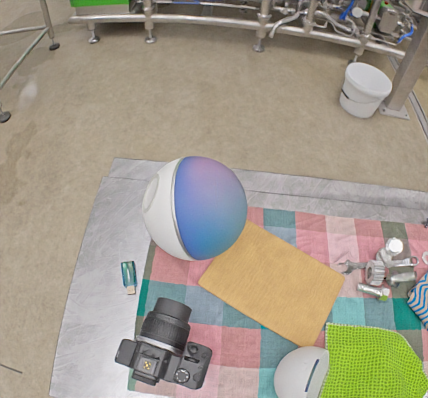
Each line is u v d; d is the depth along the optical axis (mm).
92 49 2322
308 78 2234
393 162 1843
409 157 1880
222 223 427
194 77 2148
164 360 365
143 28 2517
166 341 394
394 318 487
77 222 1502
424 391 404
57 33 2490
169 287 504
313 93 2139
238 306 490
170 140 1817
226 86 2111
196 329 469
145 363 359
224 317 483
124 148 1768
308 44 2518
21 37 2485
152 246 539
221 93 2067
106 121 1878
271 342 464
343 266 536
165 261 527
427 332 471
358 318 488
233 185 447
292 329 471
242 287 507
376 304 502
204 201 416
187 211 413
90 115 1903
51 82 2083
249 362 446
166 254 532
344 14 2044
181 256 454
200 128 1880
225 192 431
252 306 491
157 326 403
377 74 1984
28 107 1935
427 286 493
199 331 468
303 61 2357
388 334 461
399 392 376
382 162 1834
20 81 2096
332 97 2133
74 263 1388
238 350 456
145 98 2005
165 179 435
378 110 2107
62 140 1782
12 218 1484
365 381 410
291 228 574
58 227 1479
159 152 1765
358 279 526
